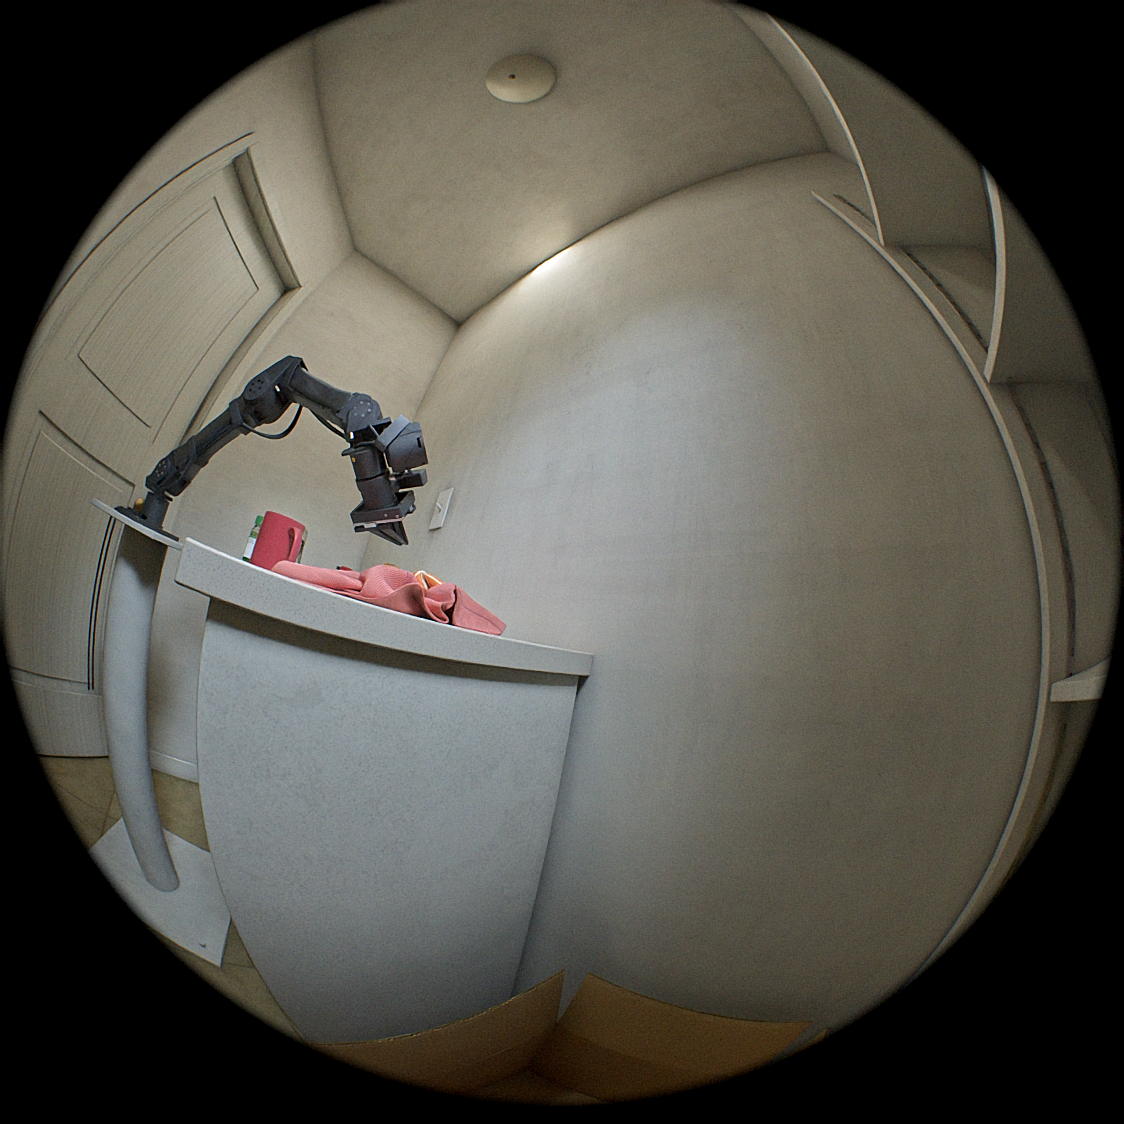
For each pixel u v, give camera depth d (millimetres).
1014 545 127
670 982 156
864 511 279
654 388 549
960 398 195
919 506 232
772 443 380
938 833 88
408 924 186
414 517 1016
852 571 274
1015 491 130
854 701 229
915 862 88
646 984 168
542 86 410
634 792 338
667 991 146
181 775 485
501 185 896
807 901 147
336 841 176
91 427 253
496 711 333
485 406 965
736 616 348
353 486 1253
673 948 194
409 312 1447
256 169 325
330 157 593
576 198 940
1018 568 119
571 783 393
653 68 296
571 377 725
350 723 219
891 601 234
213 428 398
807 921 129
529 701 370
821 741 236
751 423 408
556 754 394
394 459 487
